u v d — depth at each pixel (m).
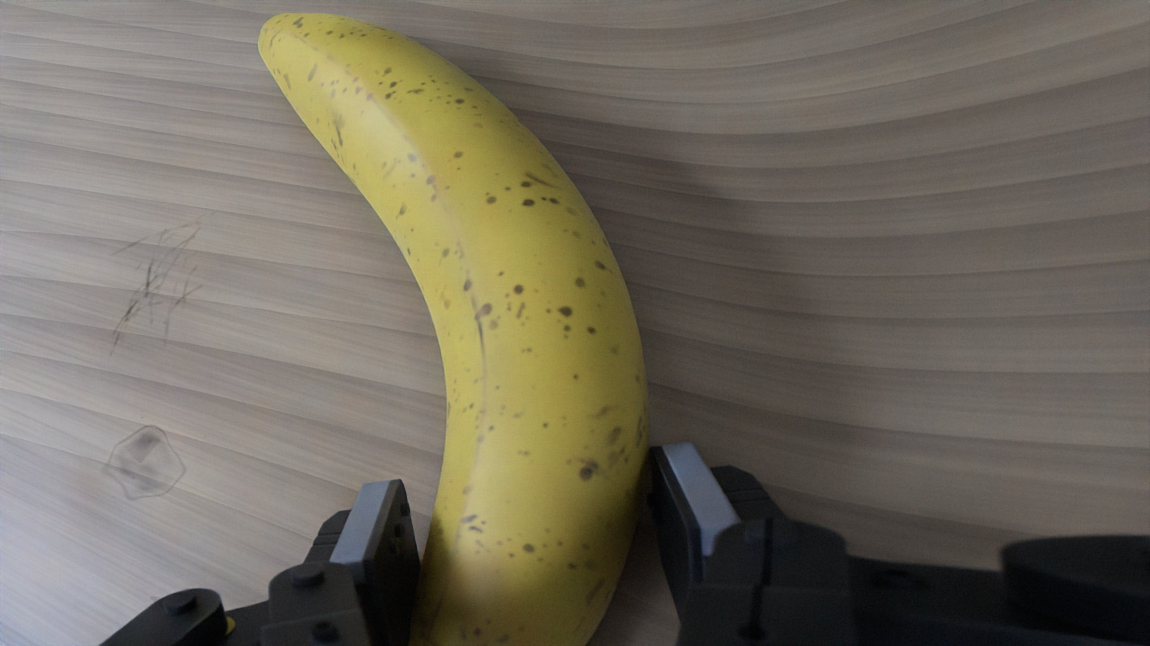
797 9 0.157
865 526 0.127
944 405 0.129
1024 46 0.142
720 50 0.161
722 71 0.159
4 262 0.245
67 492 0.207
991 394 0.128
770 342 0.140
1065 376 0.126
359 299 0.184
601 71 0.171
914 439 0.128
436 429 0.167
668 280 0.152
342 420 0.177
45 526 0.207
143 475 0.197
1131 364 0.125
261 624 0.119
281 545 0.175
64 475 0.209
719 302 0.146
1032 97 0.139
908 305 0.134
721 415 0.141
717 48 0.161
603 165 0.165
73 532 0.203
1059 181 0.134
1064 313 0.128
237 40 0.227
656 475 0.128
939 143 0.141
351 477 0.172
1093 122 0.136
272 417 0.185
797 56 0.154
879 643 0.084
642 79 0.166
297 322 0.190
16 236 0.246
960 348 0.130
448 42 0.193
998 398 0.127
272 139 0.210
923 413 0.129
